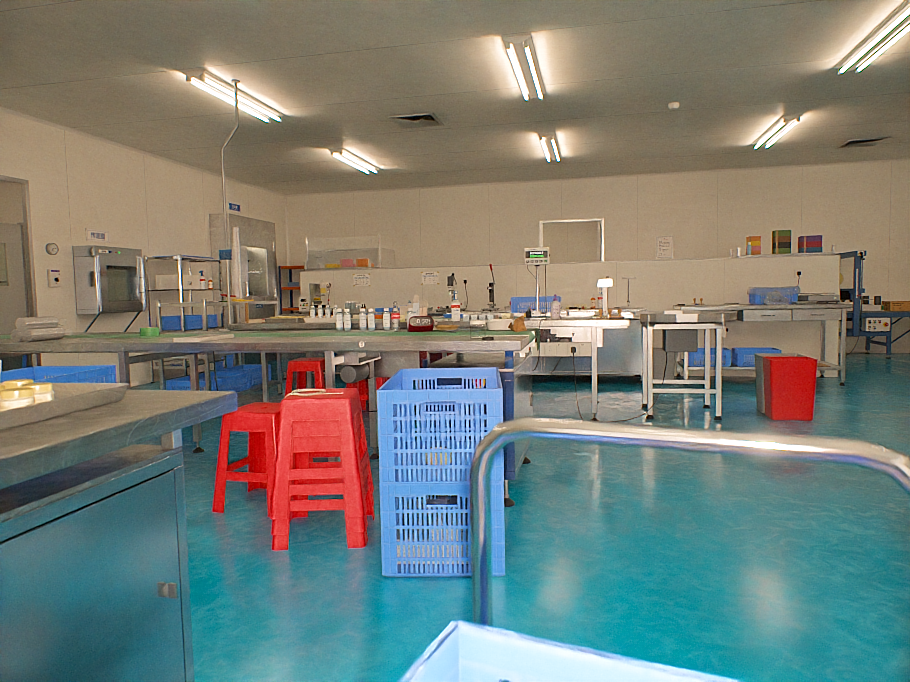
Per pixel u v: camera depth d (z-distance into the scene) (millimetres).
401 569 2208
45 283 6154
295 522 2773
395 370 3630
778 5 3974
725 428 4444
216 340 3236
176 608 1360
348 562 2346
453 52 4637
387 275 7819
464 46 4529
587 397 5852
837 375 6824
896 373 6995
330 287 7776
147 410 1234
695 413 4999
